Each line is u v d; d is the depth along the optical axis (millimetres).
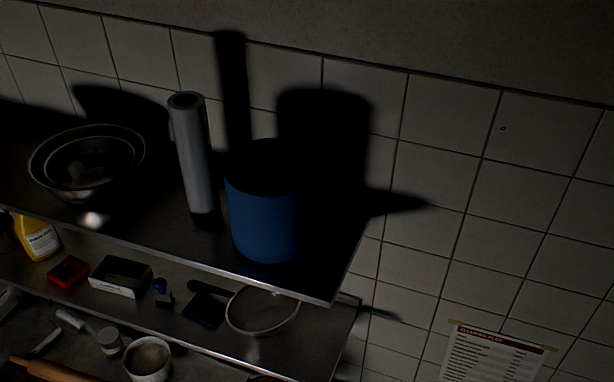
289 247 1035
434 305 1326
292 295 1035
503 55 856
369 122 1028
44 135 1378
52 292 1452
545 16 795
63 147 1227
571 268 1095
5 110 1408
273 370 1290
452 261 1202
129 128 1250
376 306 1413
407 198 1124
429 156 1032
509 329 1288
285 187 949
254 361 1307
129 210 1182
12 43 1228
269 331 1258
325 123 1069
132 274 1484
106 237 1135
